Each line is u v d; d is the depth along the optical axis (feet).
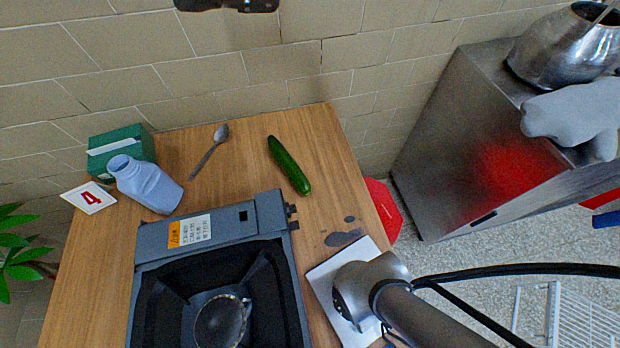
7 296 2.099
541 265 0.690
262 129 2.214
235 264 1.381
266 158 2.048
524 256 3.966
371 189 2.917
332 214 1.789
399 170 4.039
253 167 2.001
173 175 1.959
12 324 2.815
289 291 1.272
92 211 1.778
